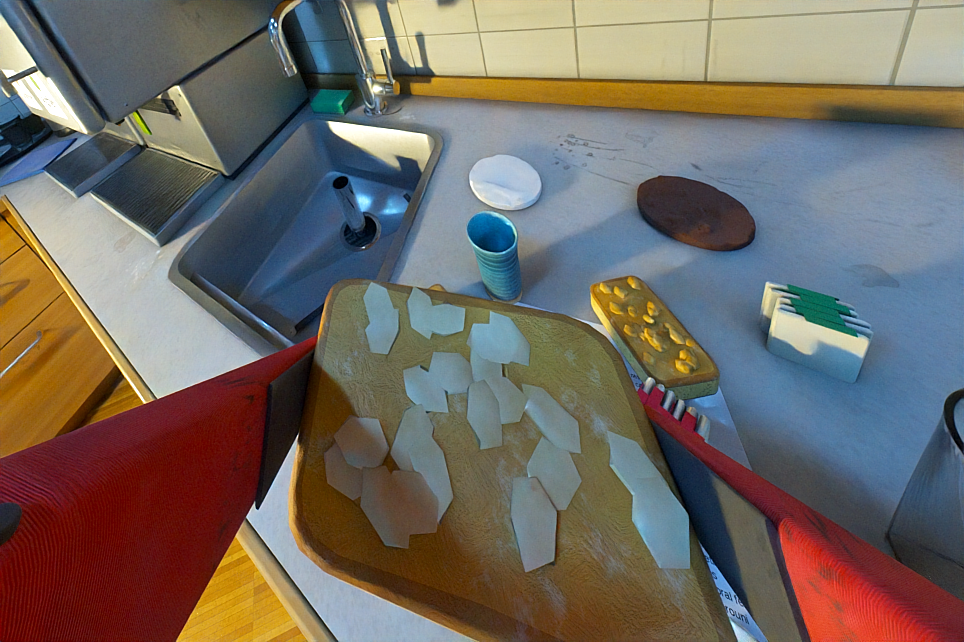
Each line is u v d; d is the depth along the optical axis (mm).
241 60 736
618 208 416
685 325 307
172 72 612
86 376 1158
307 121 823
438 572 62
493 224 372
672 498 64
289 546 268
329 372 88
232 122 709
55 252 686
